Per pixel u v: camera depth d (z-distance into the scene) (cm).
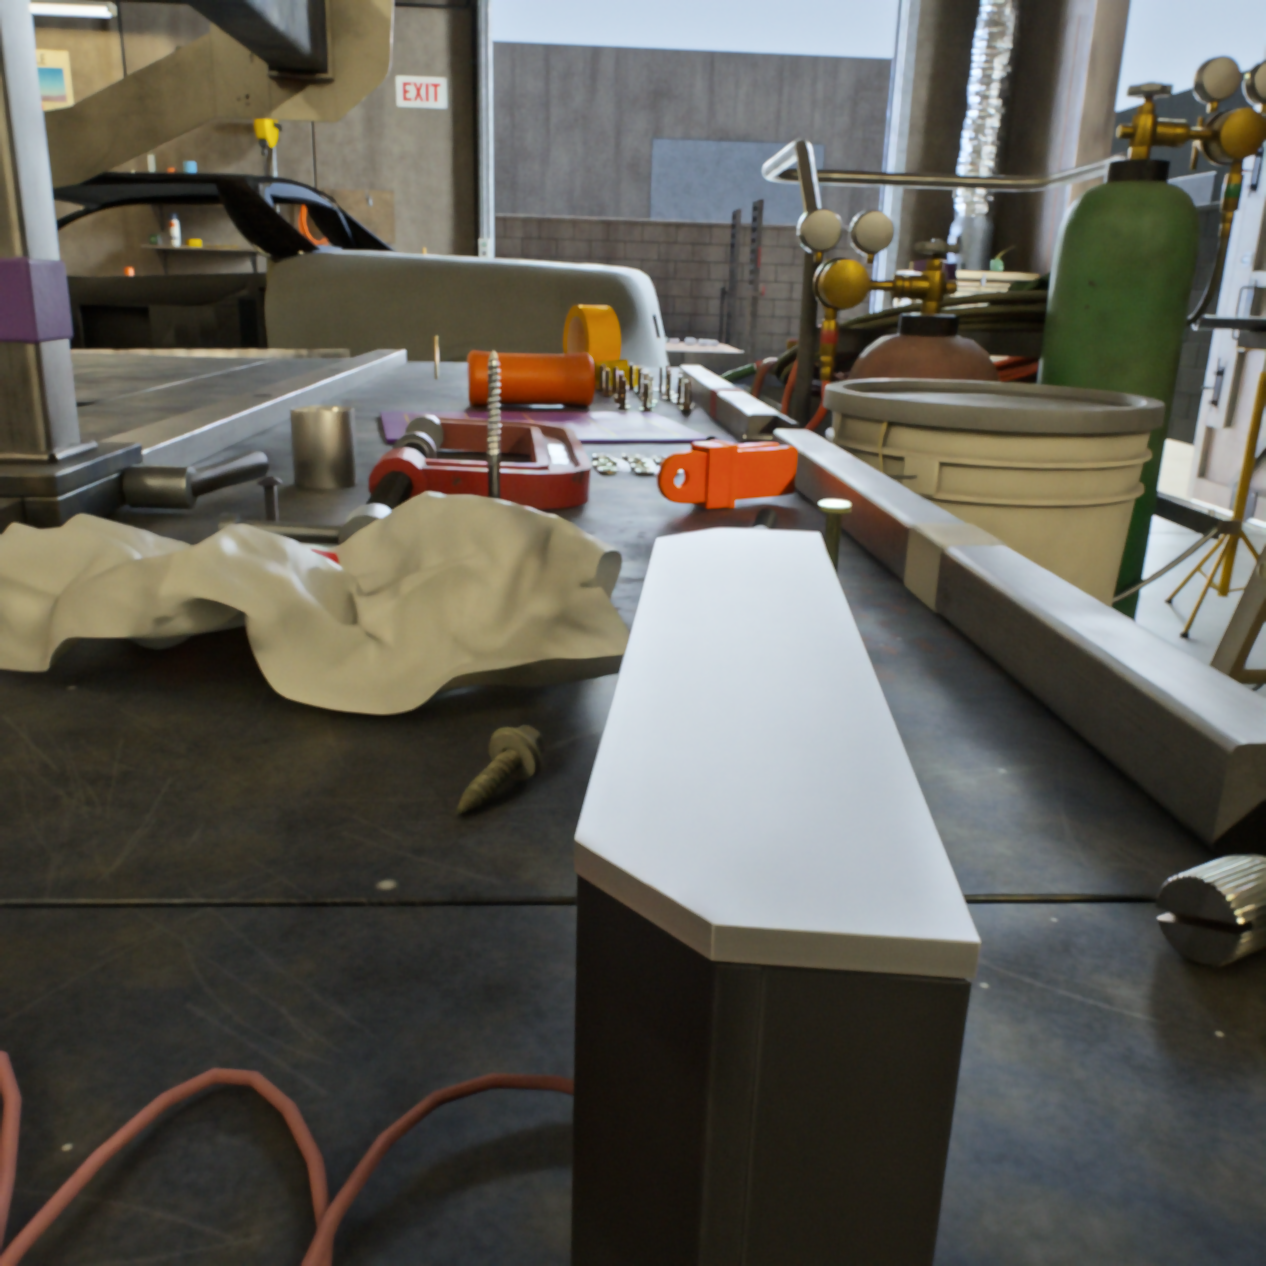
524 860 22.1
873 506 48.5
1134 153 145.1
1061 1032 17.4
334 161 822.0
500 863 22.0
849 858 9.8
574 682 32.2
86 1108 15.2
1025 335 164.0
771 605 17.6
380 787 25.1
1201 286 885.9
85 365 138.2
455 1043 16.7
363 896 20.6
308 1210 13.6
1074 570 101.7
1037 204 792.5
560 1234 13.4
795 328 1344.4
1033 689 31.8
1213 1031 17.5
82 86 798.1
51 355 48.7
